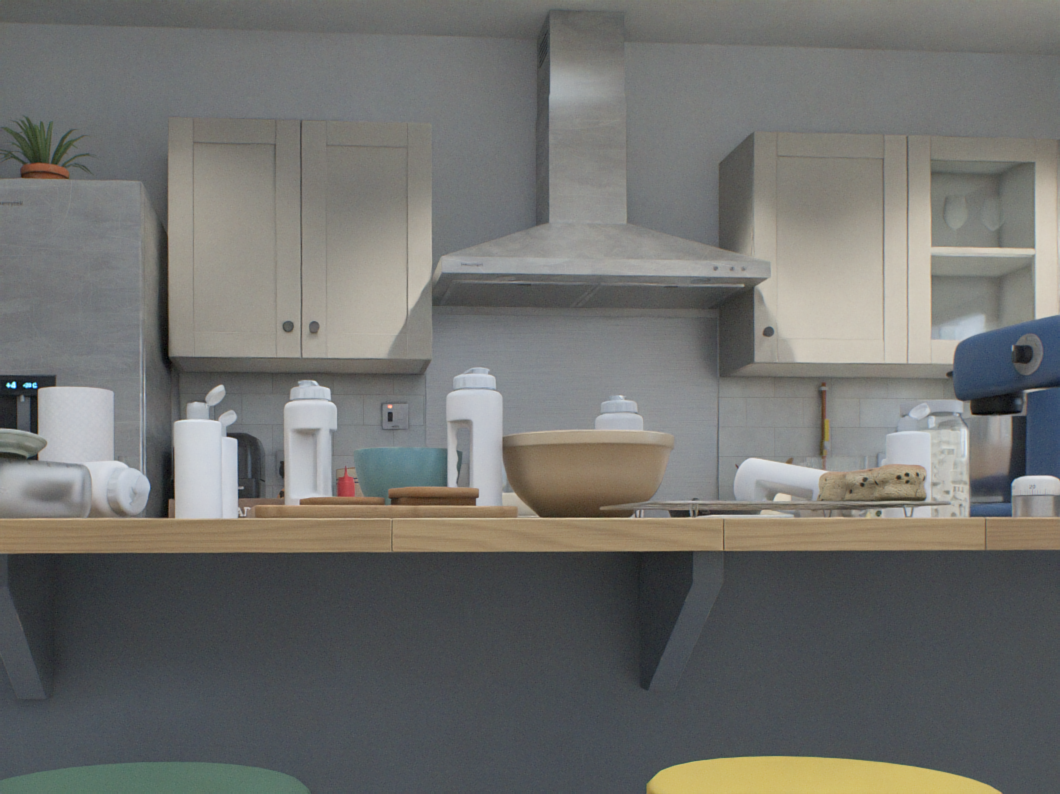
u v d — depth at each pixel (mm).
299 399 2060
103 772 1243
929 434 1776
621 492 1907
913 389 4206
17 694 1666
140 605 1728
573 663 1779
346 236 3731
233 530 1430
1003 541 1506
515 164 4099
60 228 3283
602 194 3880
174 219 3682
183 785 1175
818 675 1809
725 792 1134
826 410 4181
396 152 3743
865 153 3855
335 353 3722
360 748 1754
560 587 1777
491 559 1769
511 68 4097
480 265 3582
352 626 1753
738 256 3680
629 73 4130
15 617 1520
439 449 1963
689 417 4146
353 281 3733
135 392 3301
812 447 4178
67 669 1720
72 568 1721
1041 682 1837
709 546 1476
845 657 1812
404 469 1951
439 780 1763
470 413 1902
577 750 1780
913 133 4211
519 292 3827
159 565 1730
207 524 1427
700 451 4149
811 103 4182
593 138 3877
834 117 4188
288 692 1746
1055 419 2040
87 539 1416
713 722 1796
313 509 1527
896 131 4206
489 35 4074
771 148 3831
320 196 3717
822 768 1254
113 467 1737
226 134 3694
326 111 4048
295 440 2060
